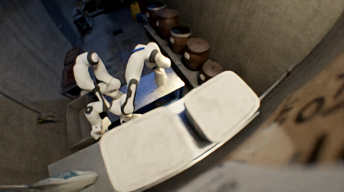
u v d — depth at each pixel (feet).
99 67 2.696
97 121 2.436
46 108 3.173
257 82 4.289
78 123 4.663
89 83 2.298
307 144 0.183
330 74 0.291
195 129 1.145
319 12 1.151
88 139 3.659
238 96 0.977
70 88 4.444
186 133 1.244
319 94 0.299
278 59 2.993
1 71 1.403
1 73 1.402
